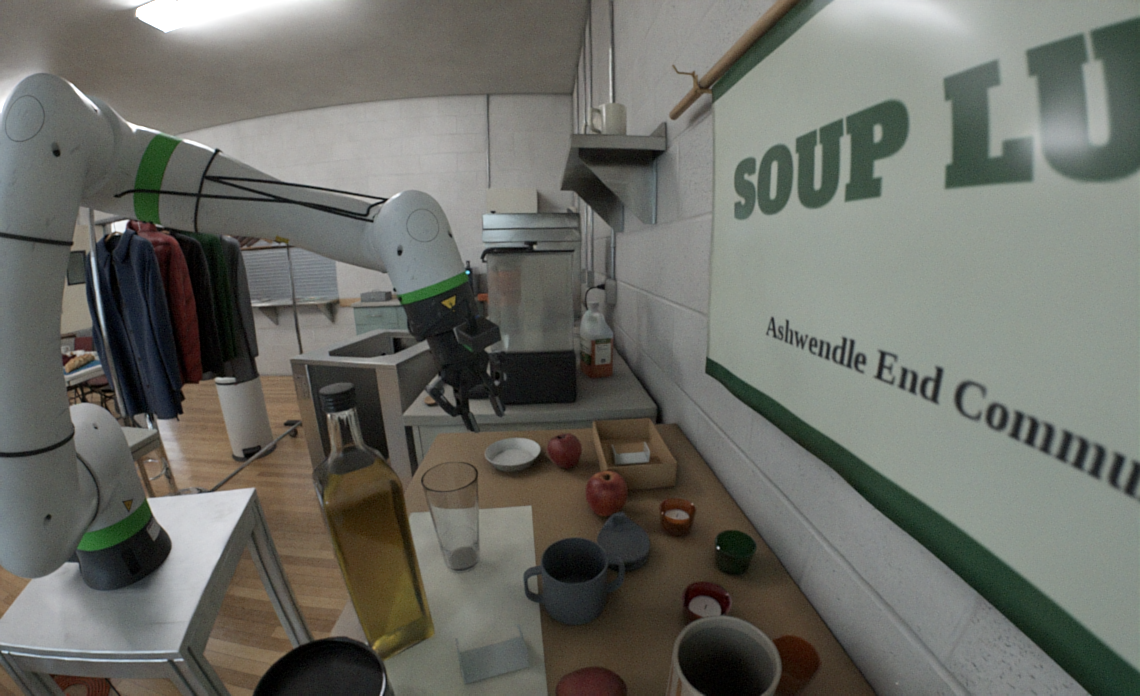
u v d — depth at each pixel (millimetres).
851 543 362
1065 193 138
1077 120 122
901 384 274
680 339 929
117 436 391
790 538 476
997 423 189
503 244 1801
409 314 519
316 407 1718
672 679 255
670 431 916
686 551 528
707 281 758
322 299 3968
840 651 340
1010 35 147
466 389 574
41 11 931
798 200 401
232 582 1305
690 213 830
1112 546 104
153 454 2206
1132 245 105
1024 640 160
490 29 2530
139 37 1623
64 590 299
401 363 1624
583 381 1287
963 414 216
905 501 259
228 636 1050
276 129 3609
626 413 1065
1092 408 129
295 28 2129
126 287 1161
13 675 173
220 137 3539
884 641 292
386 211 468
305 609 1255
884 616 299
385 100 3680
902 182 260
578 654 373
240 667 945
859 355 322
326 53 2557
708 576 478
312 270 4192
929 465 243
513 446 837
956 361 223
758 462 571
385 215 468
